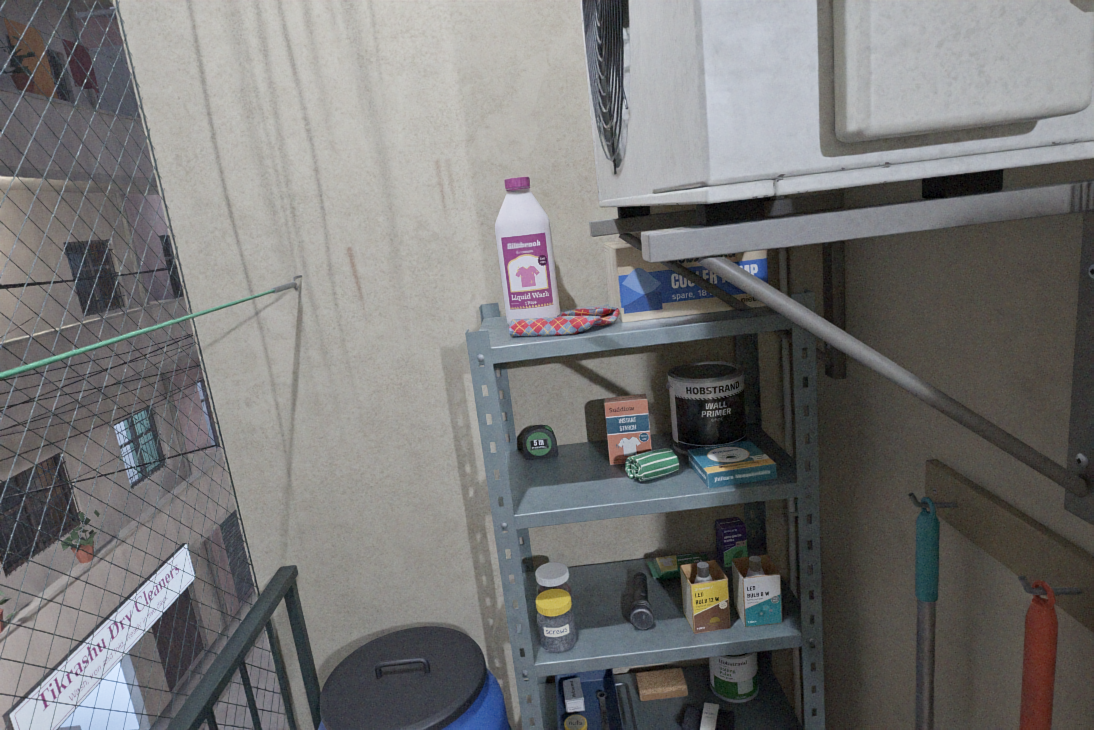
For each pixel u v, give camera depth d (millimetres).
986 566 840
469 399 1471
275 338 1431
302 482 1507
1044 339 697
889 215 561
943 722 987
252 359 1440
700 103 464
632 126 775
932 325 896
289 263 1396
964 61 417
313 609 1580
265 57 1305
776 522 1554
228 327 1423
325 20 1292
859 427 1148
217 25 1290
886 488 1077
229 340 1430
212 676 1181
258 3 1283
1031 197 560
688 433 1326
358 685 1349
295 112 1329
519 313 1262
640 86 695
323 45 1302
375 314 1424
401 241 1390
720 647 1234
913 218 562
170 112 1324
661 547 1562
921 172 475
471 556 1557
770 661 1589
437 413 1476
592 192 1376
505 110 1336
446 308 1424
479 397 1113
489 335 1209
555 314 1272
